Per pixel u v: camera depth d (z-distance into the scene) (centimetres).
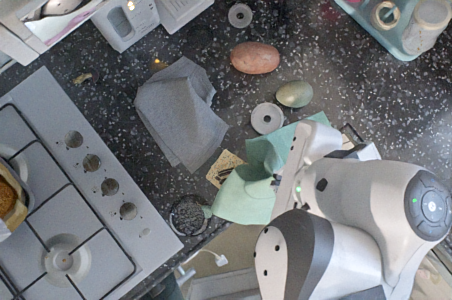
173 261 92.7
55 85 95.5
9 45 35.6
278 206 65.7
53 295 91.7
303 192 56.6
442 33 97.3
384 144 95.0
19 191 83.8
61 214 93.2
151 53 96.8
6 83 96.1
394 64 96.7
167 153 94.0
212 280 166.9
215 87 96.1
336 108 95.7
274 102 95.8
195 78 96.0
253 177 90.0
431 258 102.6
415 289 150.8
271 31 97.3
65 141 91.5
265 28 97.4
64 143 94.3
